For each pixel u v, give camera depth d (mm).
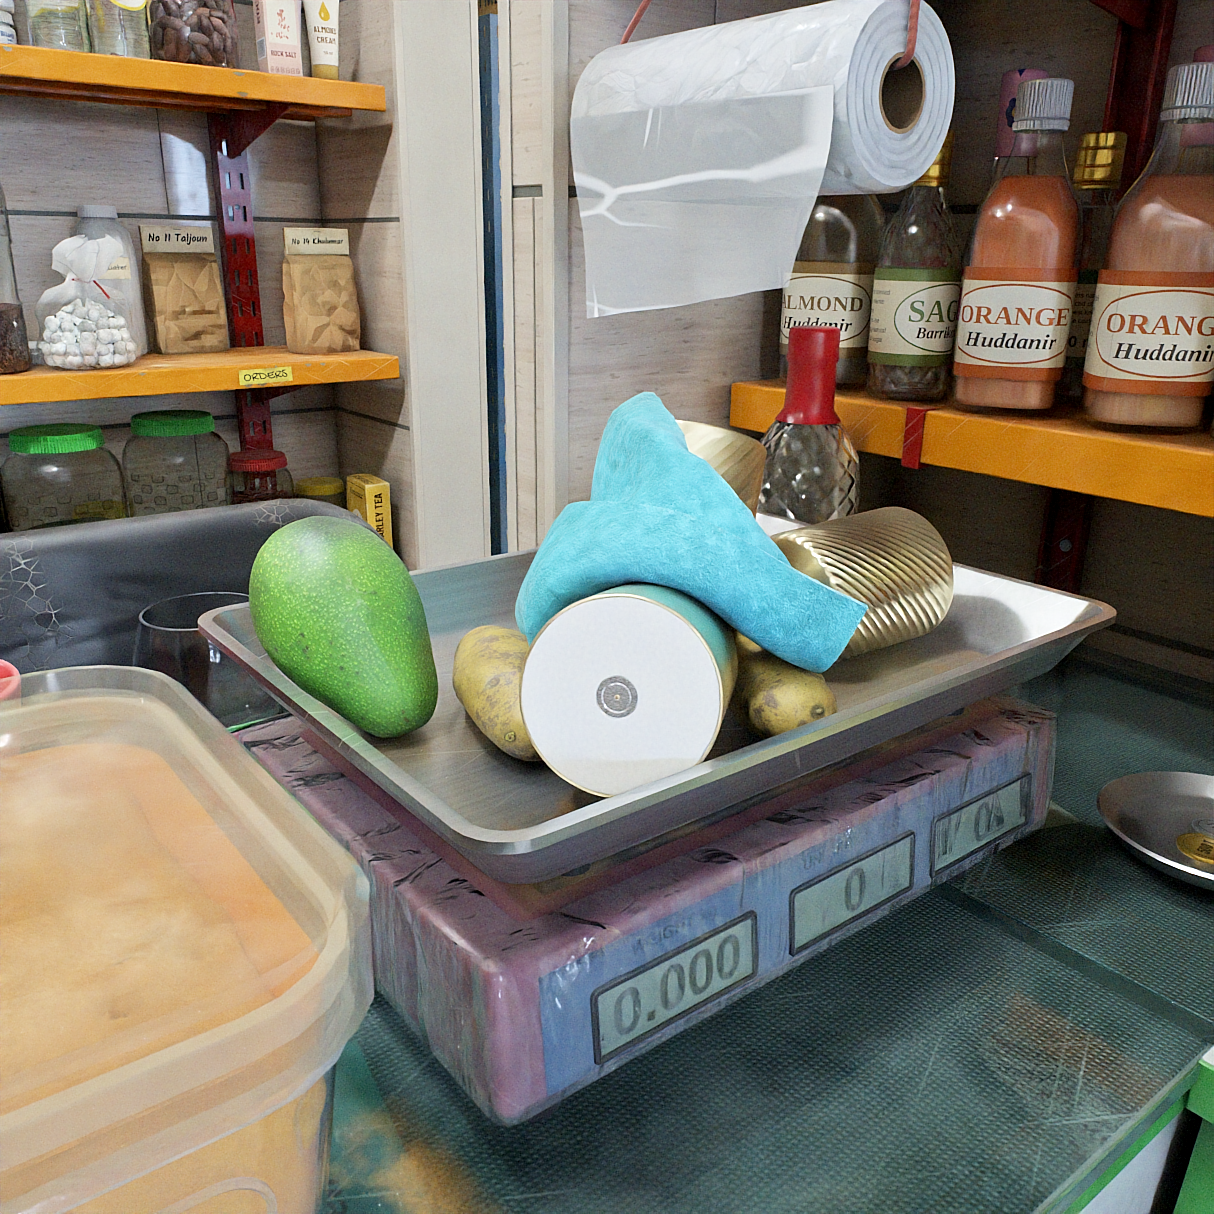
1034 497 910
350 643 414
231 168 1721
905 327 737
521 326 762
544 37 677
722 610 396
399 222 1659
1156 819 606
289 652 418
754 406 830
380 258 1728
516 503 810
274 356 1668
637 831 353
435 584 550
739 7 757
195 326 1681
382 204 1689
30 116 1562
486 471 1860
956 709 470
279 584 415
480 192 1712
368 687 419
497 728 408
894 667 526
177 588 704
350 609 413
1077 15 806
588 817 315
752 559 385
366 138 1688
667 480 403
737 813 433
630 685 355
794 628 391
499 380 1894
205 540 710
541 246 725
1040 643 461
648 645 352
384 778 340
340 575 415
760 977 421
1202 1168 466
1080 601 520
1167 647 846
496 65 1732
